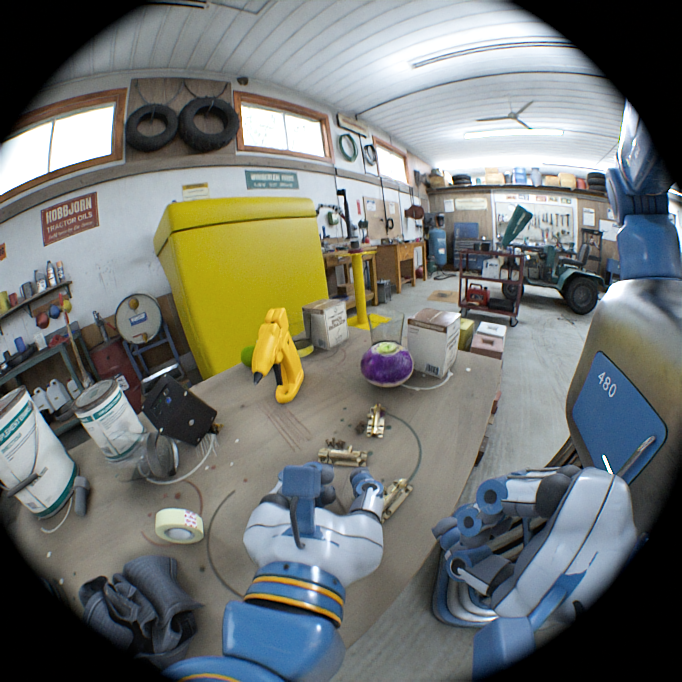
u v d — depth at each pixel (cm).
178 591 8.4
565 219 301.0
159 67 80.5
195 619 7.0
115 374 128.6
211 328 85.3
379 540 11.2
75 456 22.9
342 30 92.1
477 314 253.2
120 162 111.3
